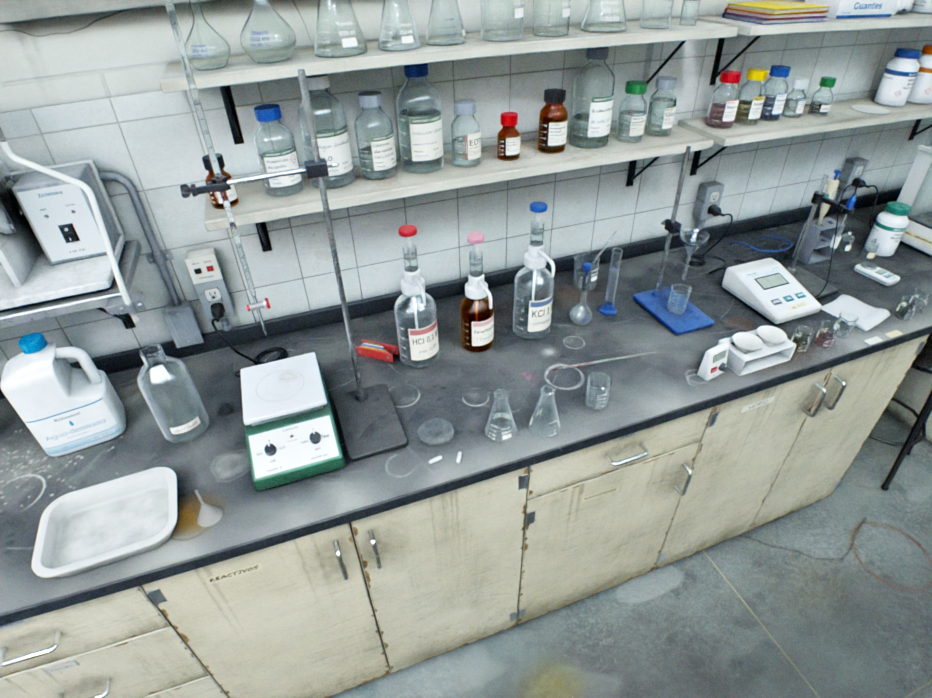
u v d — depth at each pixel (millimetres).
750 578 1828
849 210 1427
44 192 1016
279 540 1013
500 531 1299
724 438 1424
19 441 1208
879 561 1851
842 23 1346
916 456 2215
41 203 1024
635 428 1210
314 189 1213
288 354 1438
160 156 1170
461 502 1176
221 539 996
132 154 1149
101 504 1058
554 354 1404
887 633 1654
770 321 1491
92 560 921
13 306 1002
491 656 1661
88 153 1118
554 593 1607
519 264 1681
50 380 1068
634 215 1727
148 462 1150
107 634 1030
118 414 1203
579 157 1330
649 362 1366
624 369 1348
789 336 1433
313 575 1145
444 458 1139
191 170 1209
